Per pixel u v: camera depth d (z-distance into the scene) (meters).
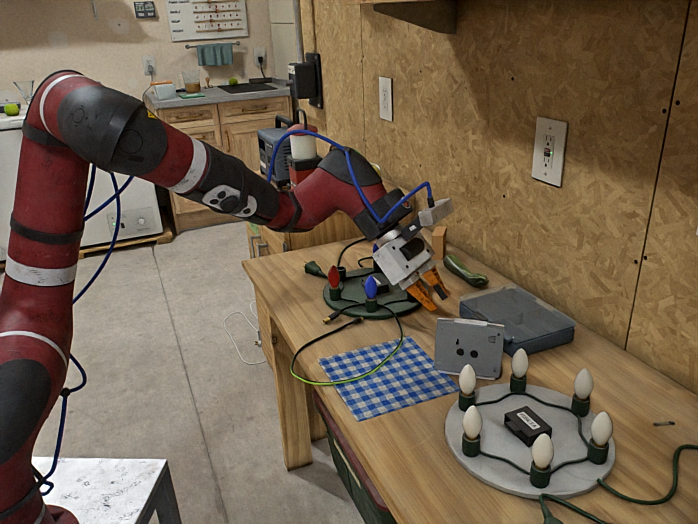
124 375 2.435
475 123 1.411
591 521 0.748
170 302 3.038
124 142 0.747
